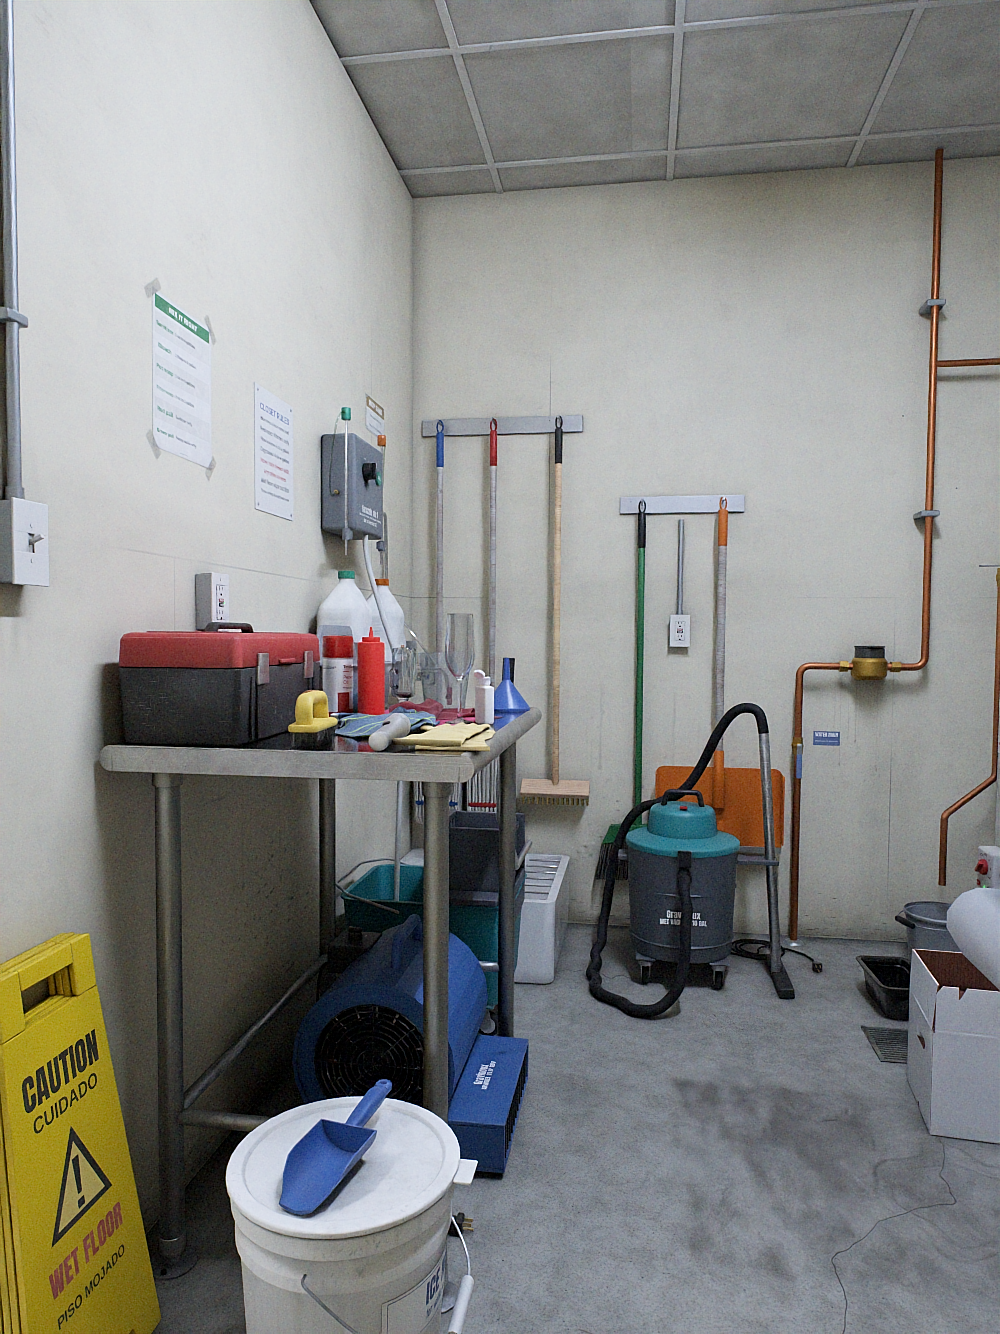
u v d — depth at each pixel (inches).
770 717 125.03
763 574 124.32
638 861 107.21
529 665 130.11
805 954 117.60
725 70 99.98
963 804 113.88
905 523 121.08
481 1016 80.93
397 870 99.40
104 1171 51.04
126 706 55.70
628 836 110.65
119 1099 58.93
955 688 121.00
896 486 121.05
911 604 121.42
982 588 119.90
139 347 60.03
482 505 130.16
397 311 122.33
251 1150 47.27
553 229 126.79
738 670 125.44
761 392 123.29
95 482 55.42
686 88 103.31
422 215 129.66
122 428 58.21
